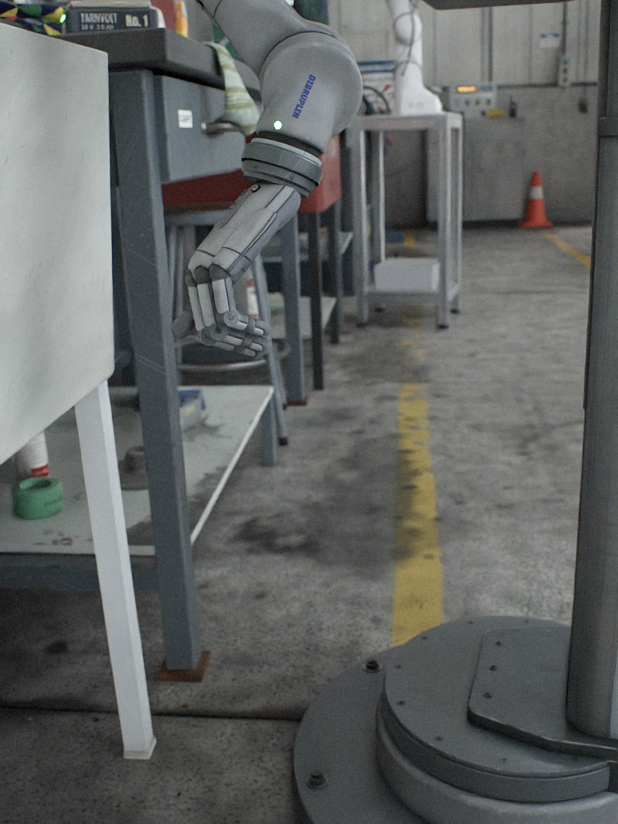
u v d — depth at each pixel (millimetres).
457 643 1112
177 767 1111
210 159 1353
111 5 1068
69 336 829
